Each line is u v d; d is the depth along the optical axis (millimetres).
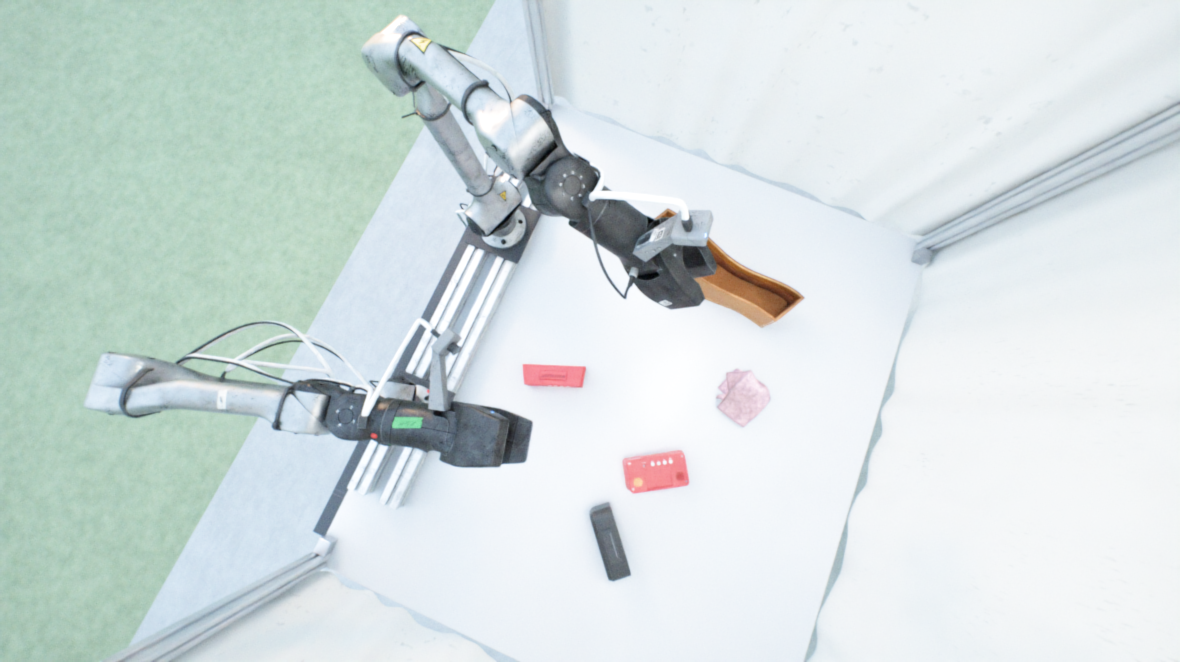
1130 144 620
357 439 601
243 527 1708
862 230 1046
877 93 748
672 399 974
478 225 871
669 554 916
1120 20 533
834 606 870
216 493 1731
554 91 1096
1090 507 526
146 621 1647
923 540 729
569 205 498
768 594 902
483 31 2117
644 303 1014
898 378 971
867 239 1042
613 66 938
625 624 892
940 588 673
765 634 888
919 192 909
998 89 657
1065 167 711
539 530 924
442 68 482
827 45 711
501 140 457
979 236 903
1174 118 574
